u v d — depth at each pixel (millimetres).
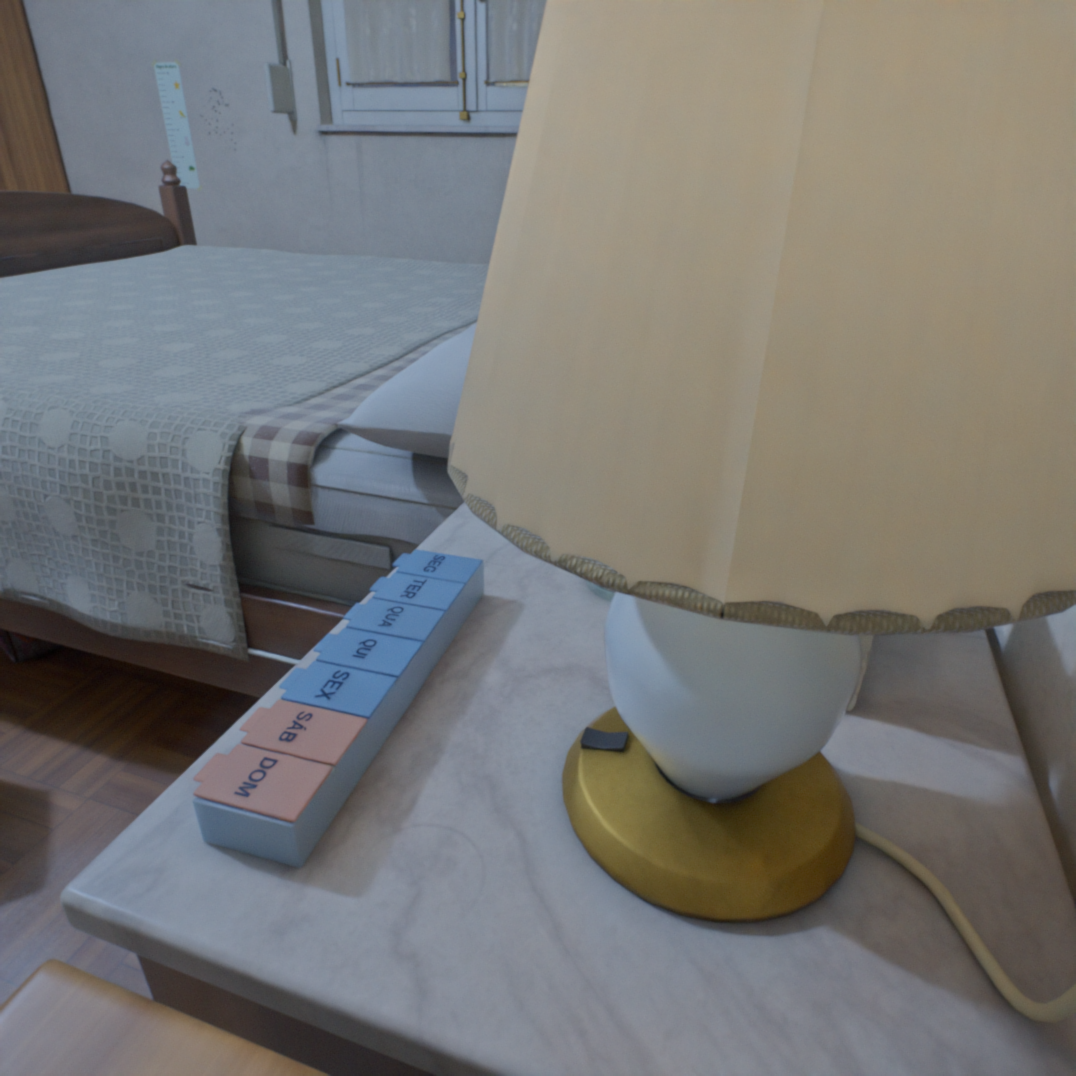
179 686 1327
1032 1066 238
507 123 2714
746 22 145
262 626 905
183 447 851
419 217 2892
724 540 166
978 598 168
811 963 267
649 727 274
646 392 169
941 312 150
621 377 173
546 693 397
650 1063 237
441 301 1580
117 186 3276
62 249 1938
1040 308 152
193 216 3216
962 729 377
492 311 216
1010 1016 252
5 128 3040
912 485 159
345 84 2838
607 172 171
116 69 3037
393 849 308
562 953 269
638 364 171
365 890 291
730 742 258
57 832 1044
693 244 156
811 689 252
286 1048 301
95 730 1225
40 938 905
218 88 2931
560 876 298
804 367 157
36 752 1179
